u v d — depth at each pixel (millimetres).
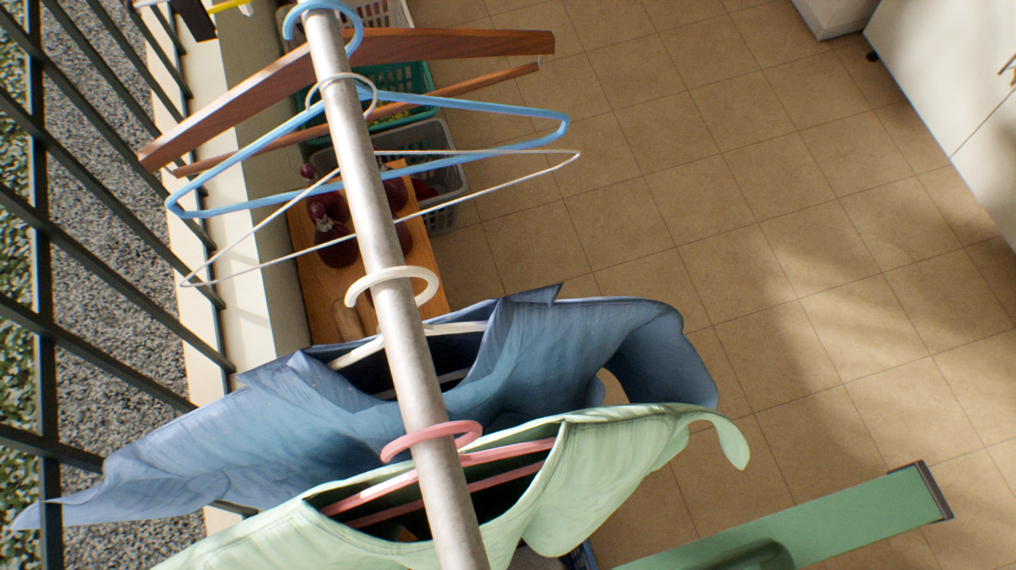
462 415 619
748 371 2172
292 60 644
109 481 574
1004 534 1956
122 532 2147
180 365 2362
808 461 2055
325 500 578
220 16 1572
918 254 2314
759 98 2594
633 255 2349
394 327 408
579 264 2342
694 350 687
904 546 1952
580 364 612
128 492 659
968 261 2297
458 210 2271
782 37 2708
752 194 2428
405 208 1617
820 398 2130
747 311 2253
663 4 2798
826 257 2321
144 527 2151
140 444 537
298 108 2272
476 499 799
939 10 2203
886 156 2472
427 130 2259
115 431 2277
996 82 2076
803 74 2632
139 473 573
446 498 367
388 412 553
